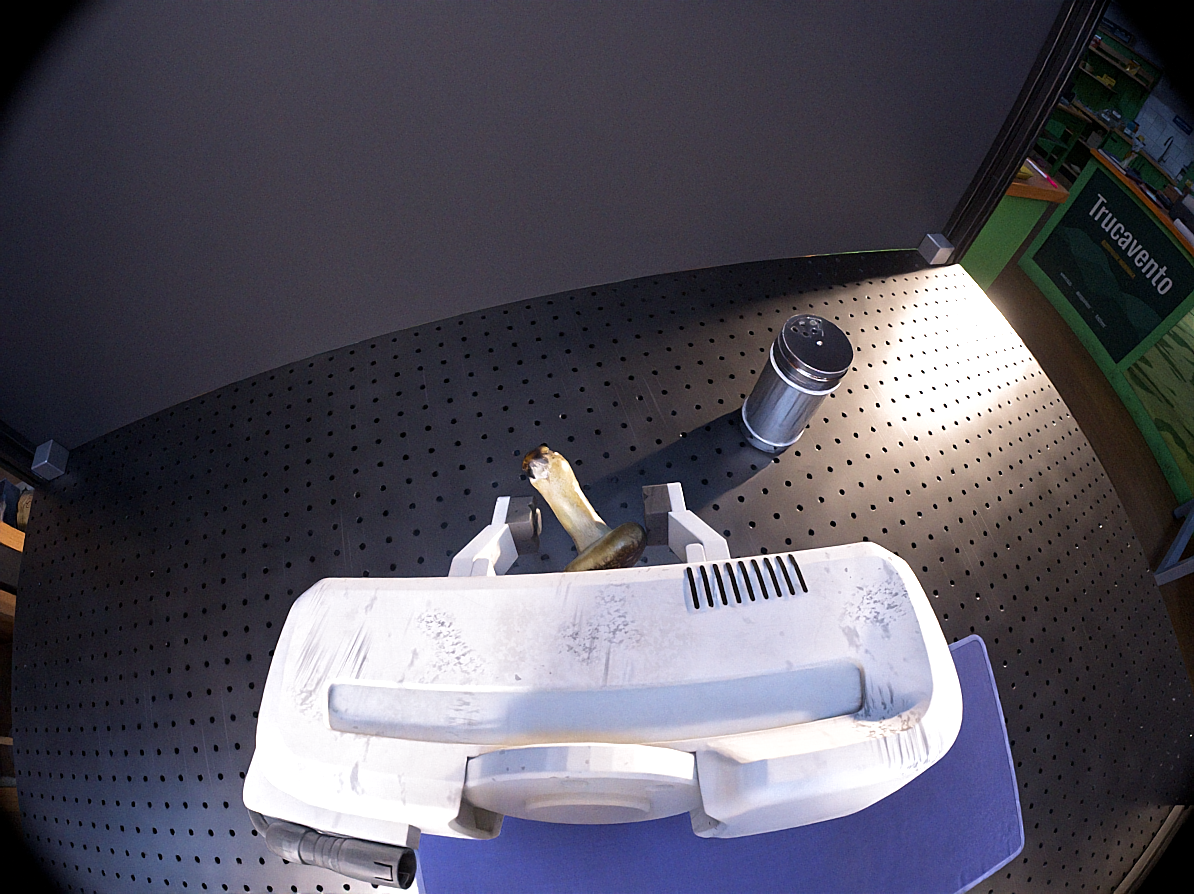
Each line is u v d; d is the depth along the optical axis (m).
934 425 0.456
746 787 0.078
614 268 0.513
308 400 0.450
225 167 0.267
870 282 0.564
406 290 0.449
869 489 0.417
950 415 0.463
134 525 0.370
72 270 0.254
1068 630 0.341
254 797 0.095
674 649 0.115
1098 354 1.753
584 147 0.371
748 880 0.259
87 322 0.301
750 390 0.465
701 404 0.455
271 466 0.410
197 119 0.224
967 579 0.373
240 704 0.305
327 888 0.242
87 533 0.359
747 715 0.101
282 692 0.109
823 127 0.398
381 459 0.418
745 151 0.412
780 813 0.083
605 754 0.084
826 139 0.413
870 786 0.076
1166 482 1.431
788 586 0.125
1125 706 0.292
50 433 0.370
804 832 0.275
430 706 0.110
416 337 0.487
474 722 0.106
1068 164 3.271
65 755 0.243
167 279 0.318
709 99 0.353
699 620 0.121
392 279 0.431
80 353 0.321
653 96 0.340
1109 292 1.584
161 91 0.192
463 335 0.489
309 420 0.441
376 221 0.369
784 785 0.076
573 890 0.257
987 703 0.313
